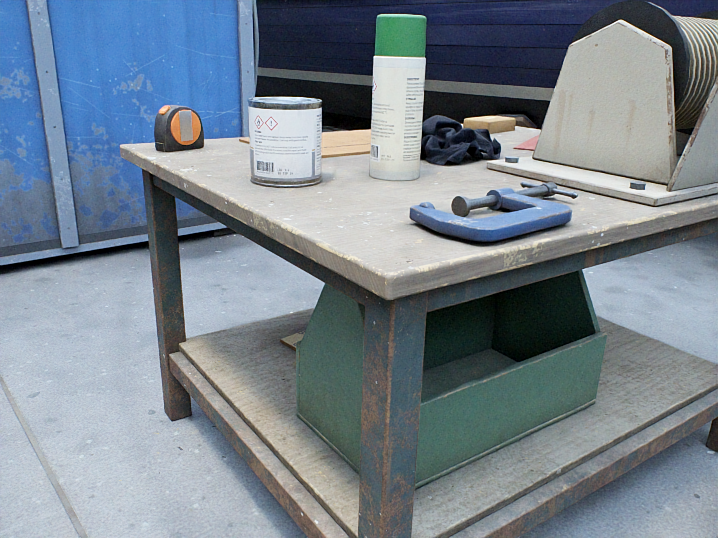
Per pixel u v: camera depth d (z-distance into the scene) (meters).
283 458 0.814
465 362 1.052
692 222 0.713
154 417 1.161
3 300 1.656
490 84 2.283
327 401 0.814
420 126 0.789
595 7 1.835
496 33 2.097
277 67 3.110
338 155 0.958
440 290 0.546
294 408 0.921
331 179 0.793
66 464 1.026
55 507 0.932
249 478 1.006
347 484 0.764
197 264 1.967
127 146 0.994
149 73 1.917
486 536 0.712
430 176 0.830
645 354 1.119
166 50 1.930
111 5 1.796
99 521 0.907
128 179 1.967
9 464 1.022
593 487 0.833
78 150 1.849
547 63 2.049
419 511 0.723
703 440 1.141
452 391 0.746
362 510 0.613
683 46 0.724
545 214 0.581
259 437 0.870
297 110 0.711
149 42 1.891
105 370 1.321
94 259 1.984
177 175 0.808
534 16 1.974
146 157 0.909
